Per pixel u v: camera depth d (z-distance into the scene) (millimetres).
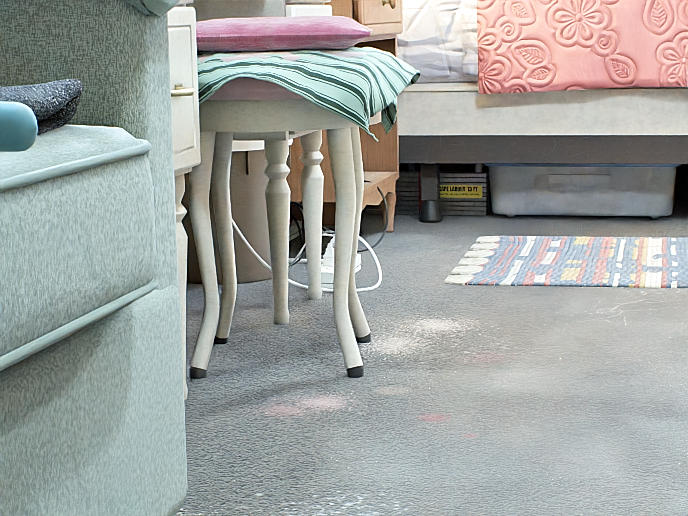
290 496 1611
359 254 2978
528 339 2338
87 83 1057
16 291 802
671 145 3415
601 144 3451
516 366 2166
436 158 3546
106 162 920
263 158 2836
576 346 2284
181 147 1902
